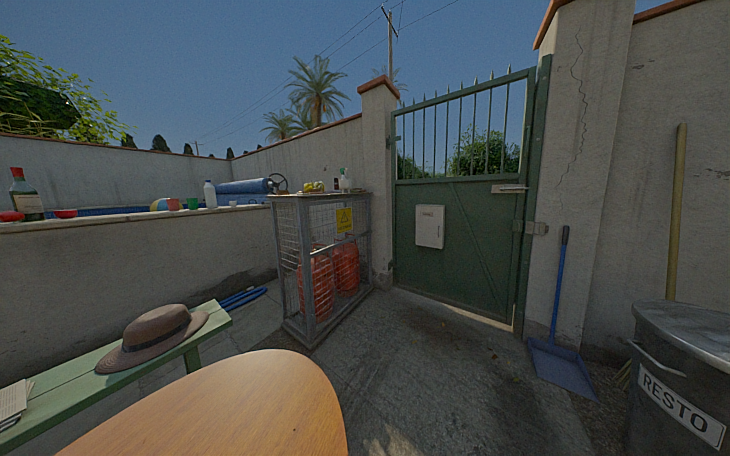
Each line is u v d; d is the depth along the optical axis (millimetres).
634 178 862
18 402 483
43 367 967
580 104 898
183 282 1425
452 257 1430
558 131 955
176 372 1018
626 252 907
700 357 466
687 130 765
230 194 3021
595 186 905
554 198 998
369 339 1212
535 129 1007
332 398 469
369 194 1699
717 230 757
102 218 1092
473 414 797
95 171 2547
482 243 1293
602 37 833
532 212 1062
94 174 2541
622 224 901
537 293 1097
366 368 1015
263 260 1966
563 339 1056
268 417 433
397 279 1771
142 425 423
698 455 487
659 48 778
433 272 1541
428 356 1079
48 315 972
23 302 916
